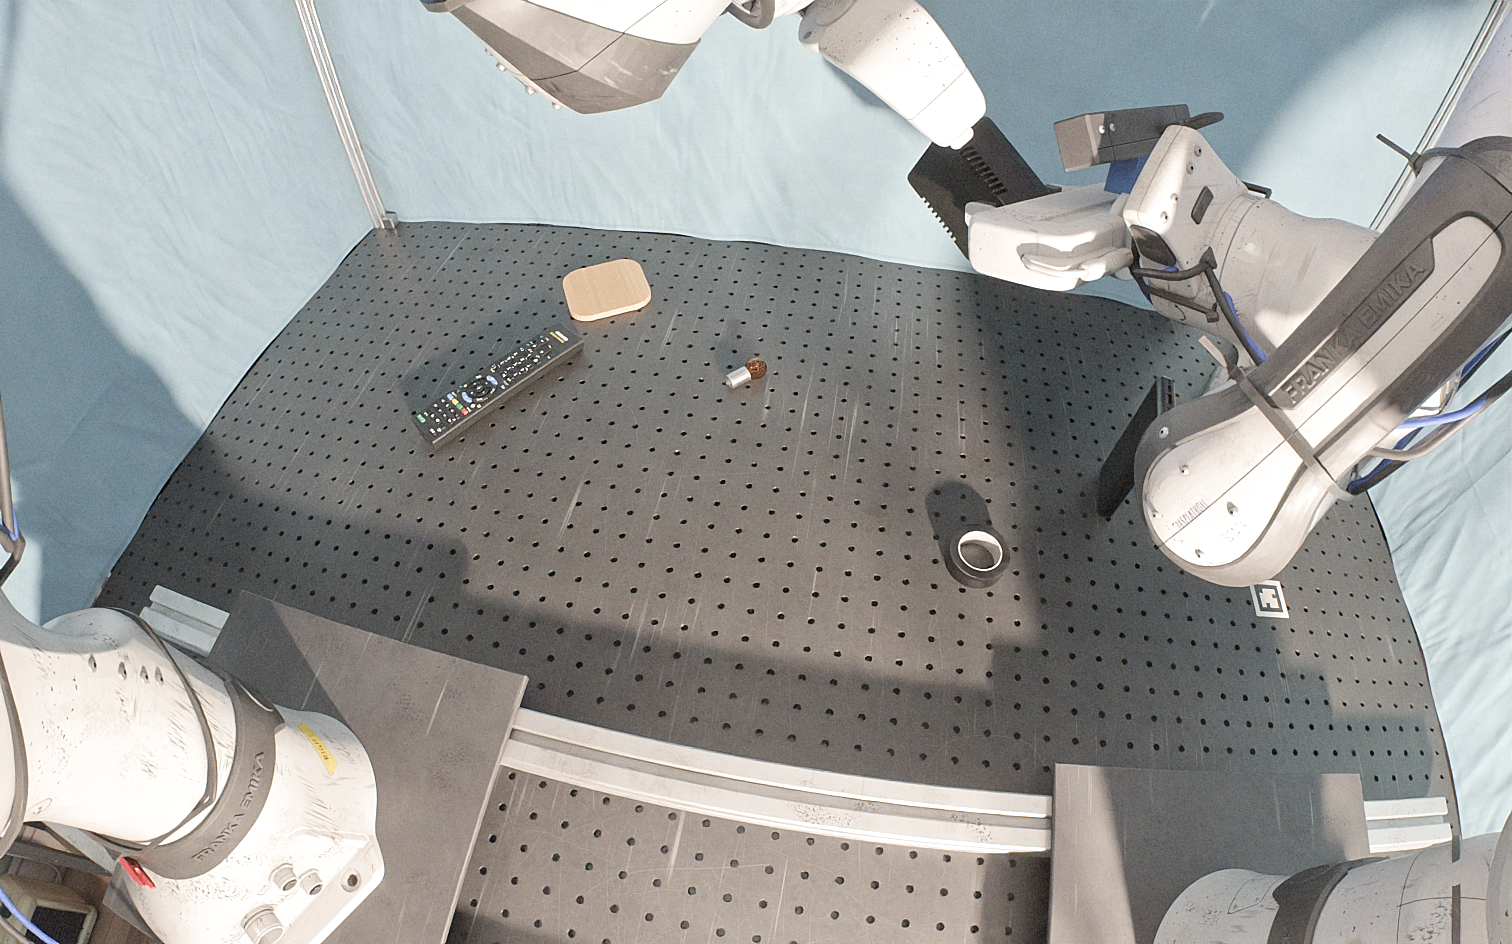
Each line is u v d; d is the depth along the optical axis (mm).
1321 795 394
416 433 654
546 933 387
